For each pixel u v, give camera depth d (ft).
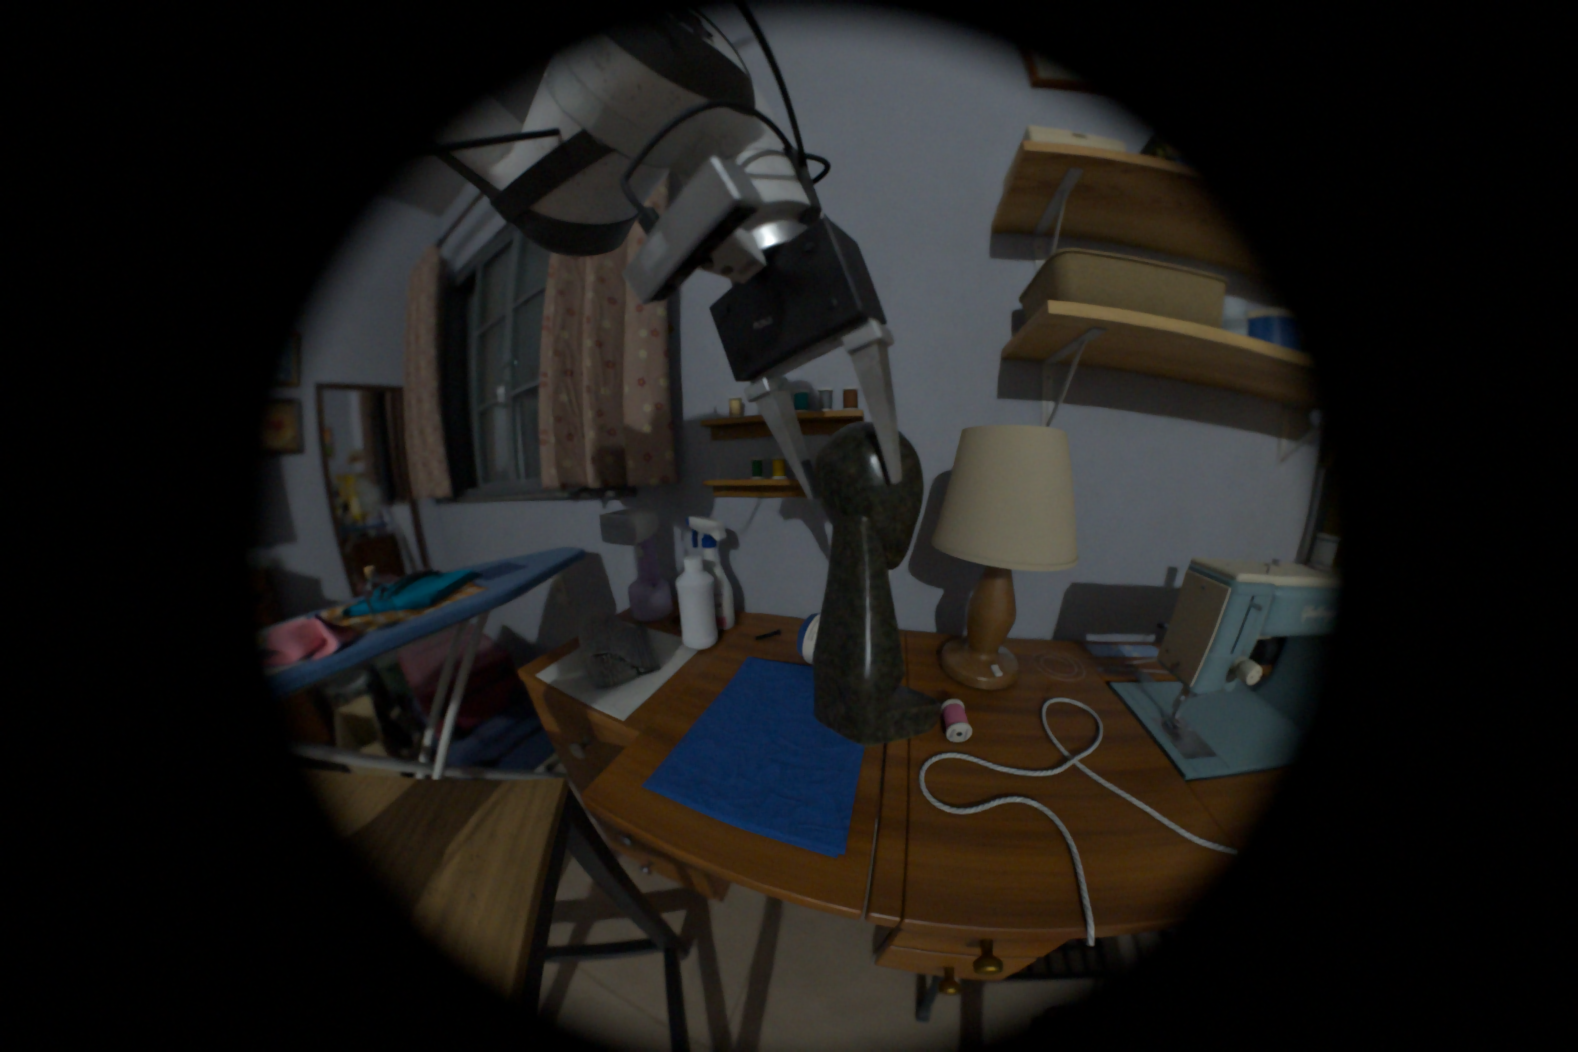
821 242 0.472
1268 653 0.708
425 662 2.376
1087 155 0.657
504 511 3.368
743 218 0.369
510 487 3.342
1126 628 1.630
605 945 1.146
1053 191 0.918
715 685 1.380
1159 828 0.477
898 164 1.368
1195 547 1.360
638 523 1.977
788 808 0.784
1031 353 1.387
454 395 3.680
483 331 3.031
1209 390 1.125
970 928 0.417
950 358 1.652
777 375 0.742
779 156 0.433
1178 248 0.911
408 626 1.036
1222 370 0.886
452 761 1.961
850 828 0.720
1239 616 0.575
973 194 1.304
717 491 2.291
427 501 4.041
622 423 2.190
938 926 0.439
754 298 0.600
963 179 1.288
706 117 0.330
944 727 1.079
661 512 2.524
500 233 2.537
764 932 1.586
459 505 3.875
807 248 0.486
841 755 0.981
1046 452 0.950
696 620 1.812
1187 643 0.740
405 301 2.920
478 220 2.555
